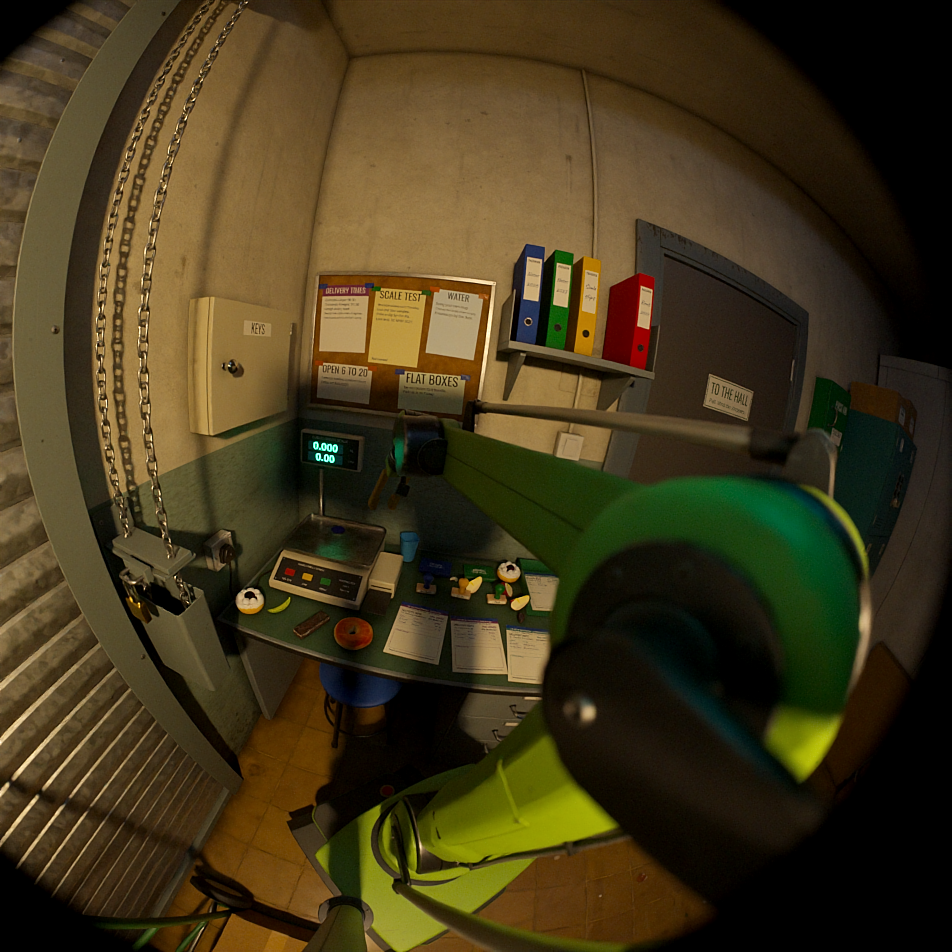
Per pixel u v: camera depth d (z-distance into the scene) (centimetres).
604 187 72.4
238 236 62.0
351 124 79.1
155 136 27.5
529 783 9.5
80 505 32.2
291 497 122.2
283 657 112.7
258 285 76.4
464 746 80.0
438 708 110.2
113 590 37.9
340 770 85.5
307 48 44.0
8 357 18.9
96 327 31.7
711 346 80.7
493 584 104.7
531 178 77.4
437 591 99.7
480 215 85.5
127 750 32.9
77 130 11.9
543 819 7.9
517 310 77.7
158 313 47.2
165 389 54.0
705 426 13.7
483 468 33.6
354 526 116.1
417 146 79.8
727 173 51.6
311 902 29.9
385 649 74.7
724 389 83.6
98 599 34.5
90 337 34.1
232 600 82.9
